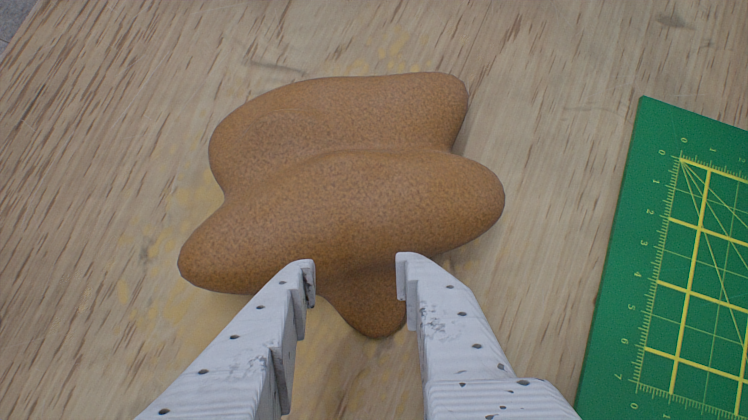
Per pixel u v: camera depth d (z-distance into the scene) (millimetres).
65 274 179
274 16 206
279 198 157
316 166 159
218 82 198
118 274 180
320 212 154
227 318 181
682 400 188
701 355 192
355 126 171
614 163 208
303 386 179
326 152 165
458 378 83
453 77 183
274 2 207
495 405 64
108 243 182
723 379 191
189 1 203
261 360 90
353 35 207
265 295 110
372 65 206
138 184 187
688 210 203
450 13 214
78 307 177
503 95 209
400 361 184
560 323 192
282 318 102
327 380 180
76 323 176
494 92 209
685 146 208
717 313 196
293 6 207
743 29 227
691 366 191
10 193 182
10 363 171
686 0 227
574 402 186
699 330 194
